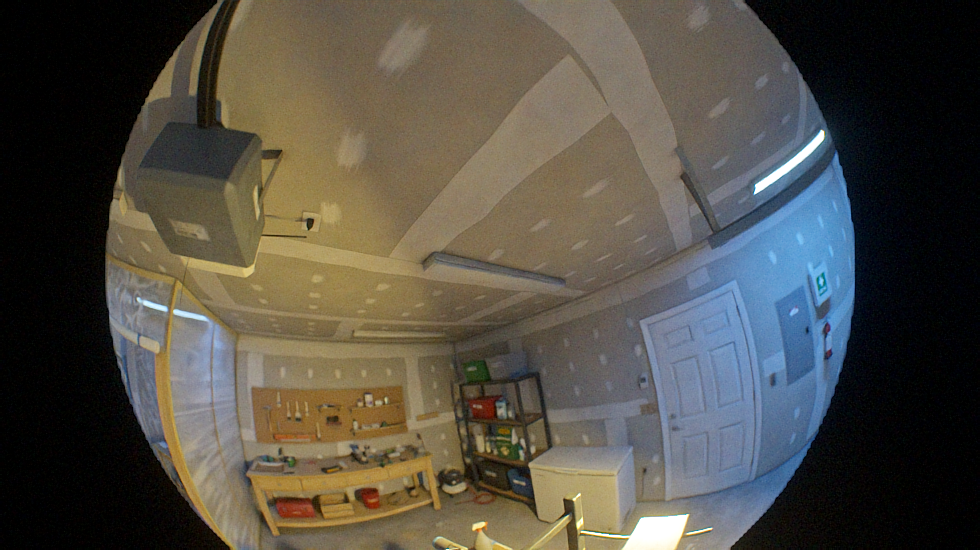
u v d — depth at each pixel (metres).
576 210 0.959
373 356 3.275
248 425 1.625
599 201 0.916
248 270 0.459
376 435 2.710
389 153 0.561
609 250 1.443
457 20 0.287
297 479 1.378
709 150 0.620
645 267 2.013
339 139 0.478
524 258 1.339
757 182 0.747
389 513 1.787
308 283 1.159
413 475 2.652
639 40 0.302
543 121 0.541
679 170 0.745
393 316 2.050
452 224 0.921
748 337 1.118
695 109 0.457
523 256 1.311
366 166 0.581
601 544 0.956
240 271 0.433
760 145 0.517
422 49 0.333
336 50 0.280
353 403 2.738
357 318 1.955
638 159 0.690
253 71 0.226
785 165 0.534
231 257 0.365
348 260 1.022
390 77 0.374
